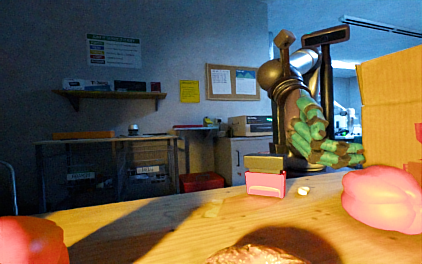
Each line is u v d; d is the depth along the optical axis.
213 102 2.110
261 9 2.291
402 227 0.182
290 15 3.113
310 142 0.253
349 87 7.571
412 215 0.177
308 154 0.266
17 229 0.116
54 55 1.652
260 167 0.317
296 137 0.280
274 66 0.396
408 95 0.329
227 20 2.154
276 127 0.895
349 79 7.567
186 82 2.010
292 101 0.309
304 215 0.254
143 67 1.879
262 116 1.808
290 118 0.285
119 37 1.806
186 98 2.011
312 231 0.215
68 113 1.687
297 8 2.932
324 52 0.859
